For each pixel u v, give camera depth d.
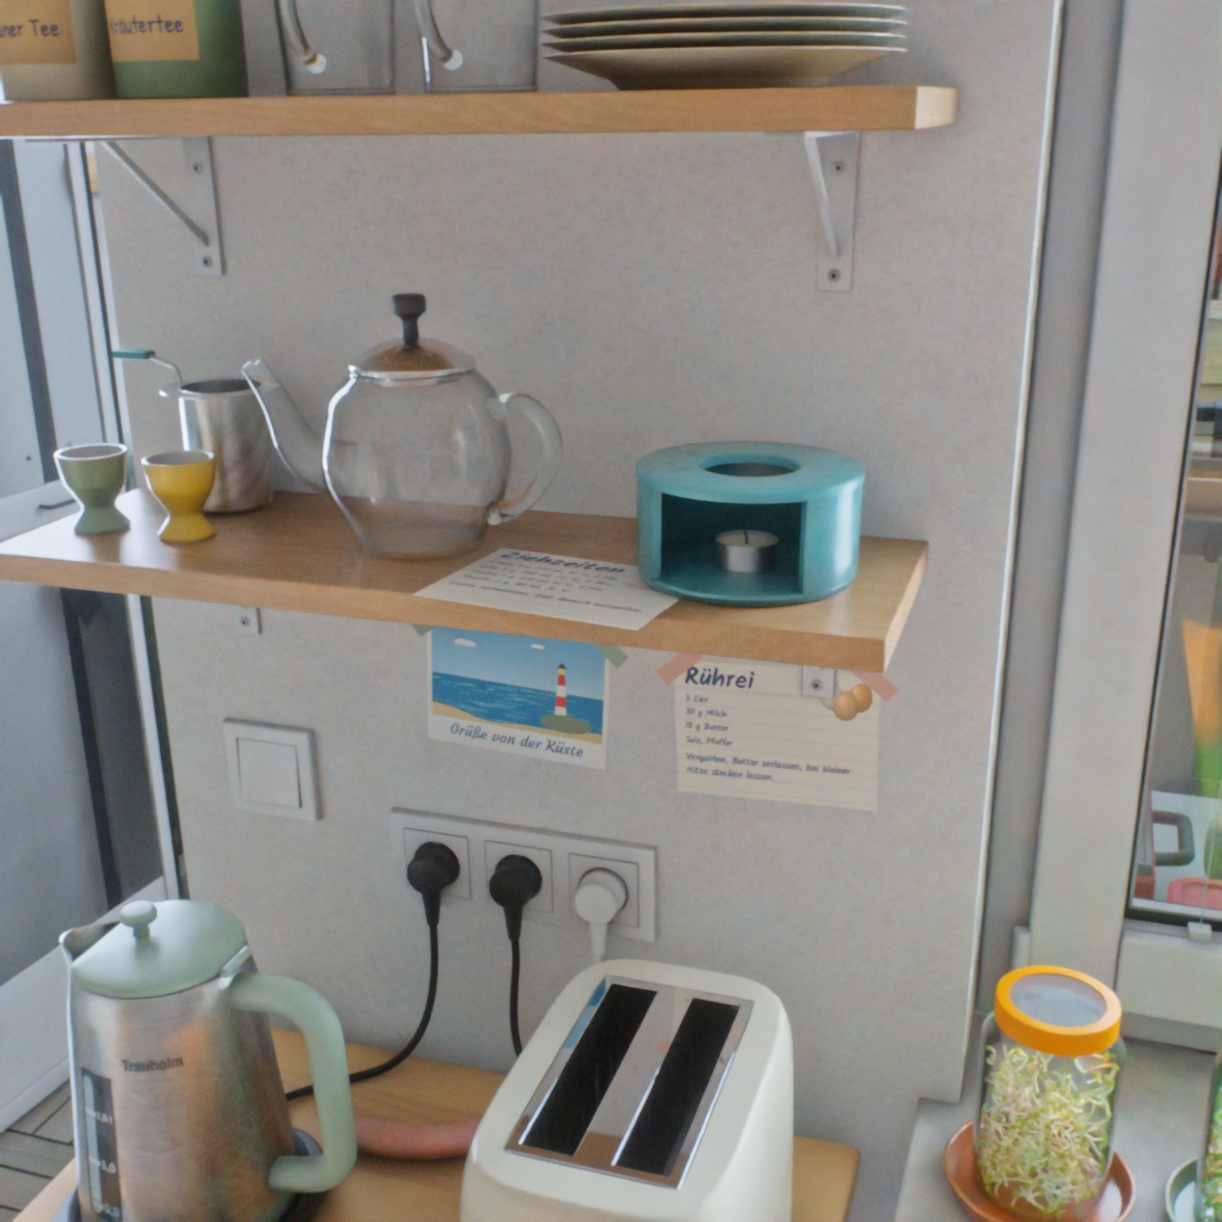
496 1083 1.164
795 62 0.724
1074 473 1.024
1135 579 1.014
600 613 0.820
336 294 1.031
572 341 0.985
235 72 0.879
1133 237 0.942
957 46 0.848
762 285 0.931
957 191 0.874
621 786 1.090
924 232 0.888
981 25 0.840
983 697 0.975
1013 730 1.102
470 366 0.900
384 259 1.010
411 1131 1.075
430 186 0.981
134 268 1.077
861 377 0.930
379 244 1.007
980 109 0.855
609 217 0.949
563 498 1.027
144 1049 0.909
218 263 1.047
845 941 1.073
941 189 0.877
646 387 0.979
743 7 0.695
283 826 1.210
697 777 1.065
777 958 1.097
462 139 0.963
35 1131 2.390
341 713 1.152
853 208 0.893
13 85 0.890
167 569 0.913
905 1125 1.110
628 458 1.001
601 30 0.728
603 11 0.717
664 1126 0.905
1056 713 1.065
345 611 0.879
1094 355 0.974
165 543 0.967
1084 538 1.016
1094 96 0.941
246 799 1.197
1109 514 1.005
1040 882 1.113
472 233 0.983
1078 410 1.009
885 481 0.948
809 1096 1.129
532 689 1.086
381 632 1.114
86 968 0.923
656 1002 0.940
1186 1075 1.114
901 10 0.748
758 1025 0.917
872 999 1.082
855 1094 1.115
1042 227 0.965
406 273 1.008
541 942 1.163
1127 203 0.936
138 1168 0.932
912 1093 1.098
